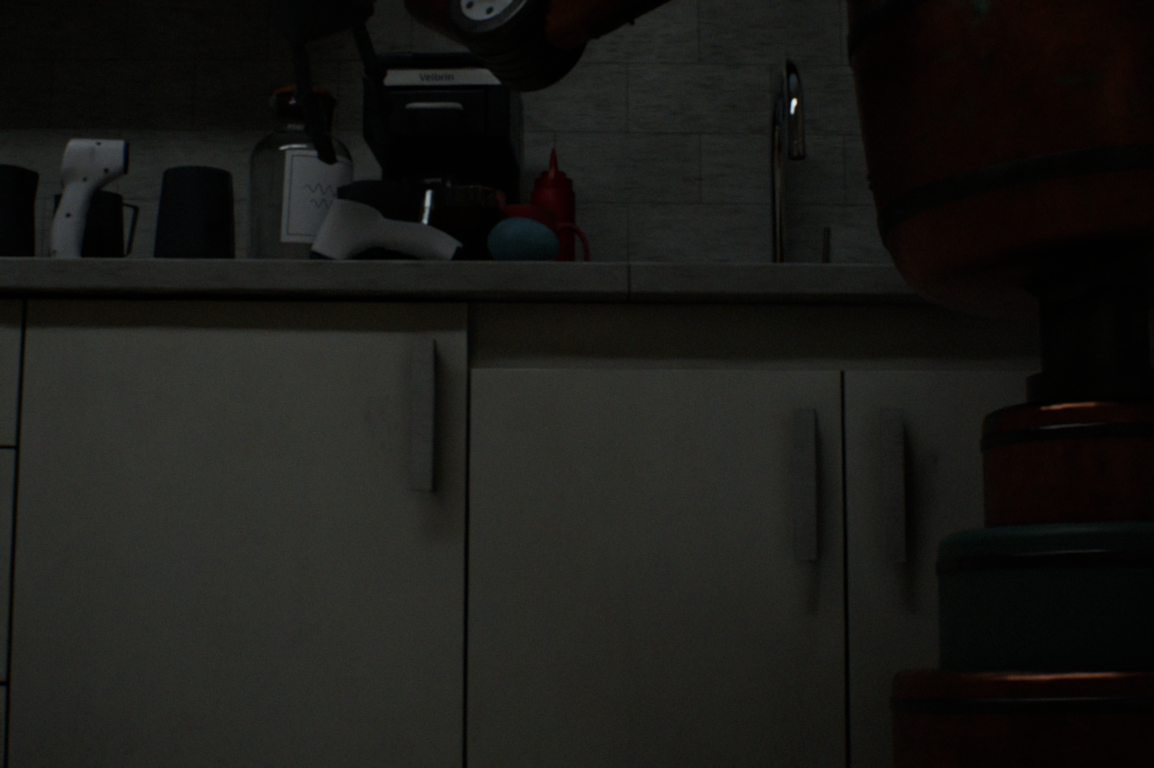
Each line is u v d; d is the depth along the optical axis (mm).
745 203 2825
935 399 2202
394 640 2134
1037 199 1698
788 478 2180
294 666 2126
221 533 2151
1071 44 1696
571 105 2846
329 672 2126
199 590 2138
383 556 2151
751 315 2234
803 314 2236
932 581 2163
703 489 2175
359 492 2164
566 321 2227
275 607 2137
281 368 2188
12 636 2123
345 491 2164
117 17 2852
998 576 1706
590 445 2181
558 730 2121
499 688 2128
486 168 2654
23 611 2128
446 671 2130
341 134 2828
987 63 1725
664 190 2826
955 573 1757
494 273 2184
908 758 1725
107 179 2270
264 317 2198
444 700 2124
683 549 2162
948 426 2196
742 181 2831
